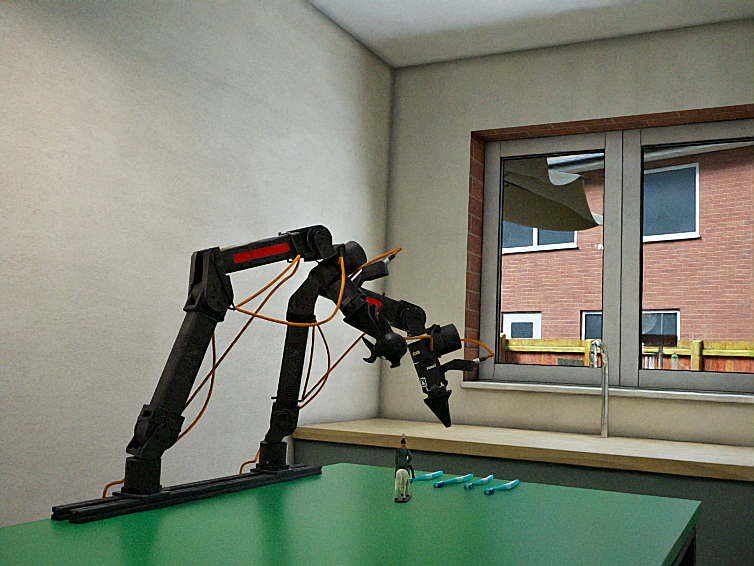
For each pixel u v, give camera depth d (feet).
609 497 5.755
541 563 3.706
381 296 5.974
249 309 8.038
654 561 3.840
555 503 5.396
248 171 8.037
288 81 8.697
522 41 9.939
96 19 6.270
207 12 7.480
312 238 5.304
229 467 7.733
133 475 4.573
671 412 8.962
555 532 4.429
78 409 6.087
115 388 6.424
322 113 9.333
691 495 6.919
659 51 9.437
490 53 10.362
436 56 10.540
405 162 10.801
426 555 3.766
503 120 10.229
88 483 6.169
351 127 9.957
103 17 6.335
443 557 3.741
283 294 8.584
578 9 8.994
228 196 7.746
